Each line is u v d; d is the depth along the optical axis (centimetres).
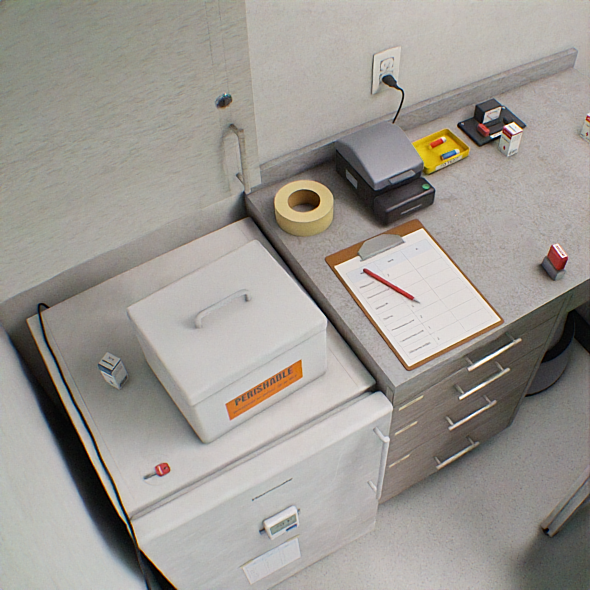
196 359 124.9
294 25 139.1
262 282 134.6
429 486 223.0
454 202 167.8
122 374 141.3
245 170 117.6
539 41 186.1
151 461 134.6
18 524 71.5
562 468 227.8
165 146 108.8
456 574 207.5
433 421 177.8
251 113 113.9
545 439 233.4
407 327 147.7
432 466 208.8
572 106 189.9
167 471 133.4
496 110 180.0
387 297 151.6
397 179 158.1
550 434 234.4
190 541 138.1
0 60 81.3
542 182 172.9
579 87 194.9
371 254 156.7
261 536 159.1
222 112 110.3
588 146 181.2
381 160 158.3
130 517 130.6
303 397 143.9
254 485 134.5
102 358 138.0
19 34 80.3
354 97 164.8
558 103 190.2
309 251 158.0
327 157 172.0
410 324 148.1
